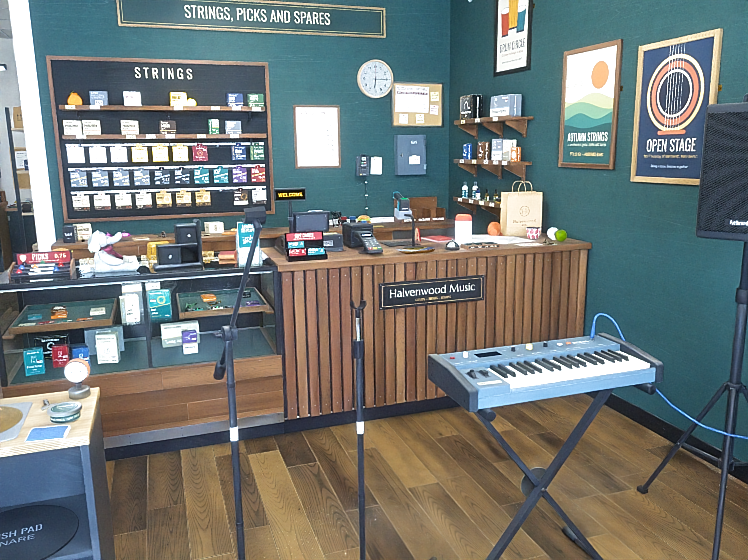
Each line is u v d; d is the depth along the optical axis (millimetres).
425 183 5614
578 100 3868
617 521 2657
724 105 2206
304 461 3201
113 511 2779
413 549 2489
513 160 4430
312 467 3140
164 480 3034
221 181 4913
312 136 5204
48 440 1650
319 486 2962
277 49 4999
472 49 5083
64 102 4571
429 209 5486
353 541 2544
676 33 3133
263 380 3367
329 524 2662
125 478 3058
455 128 5473
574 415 3706
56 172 4656
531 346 2178
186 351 3397
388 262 3450
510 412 3759
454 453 3264
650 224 3397
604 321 3815
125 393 3148
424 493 2891
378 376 3576
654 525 2626
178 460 3228
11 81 7978
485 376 1962
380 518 2700
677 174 3183
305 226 3624
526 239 4040
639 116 3396
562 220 4131
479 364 2053
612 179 3651
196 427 3294
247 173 5080
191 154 4916
